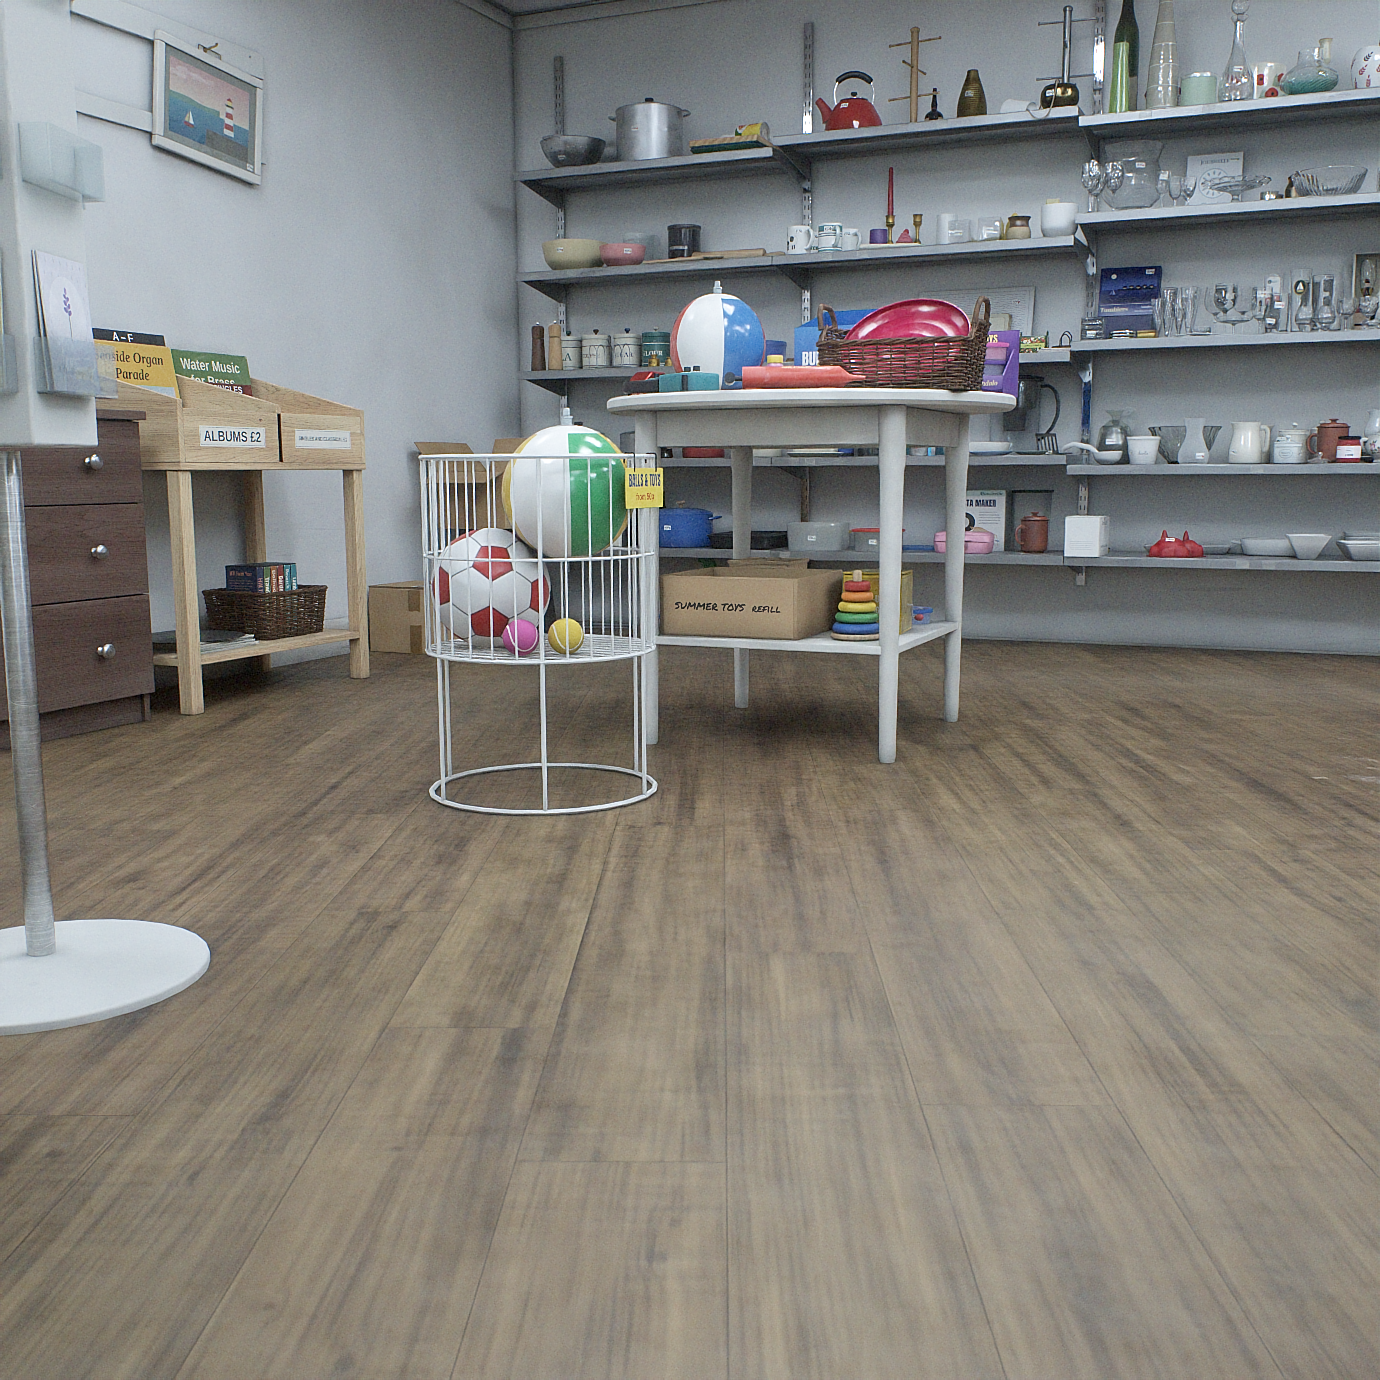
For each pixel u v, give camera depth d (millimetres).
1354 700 3780
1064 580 5049
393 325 5012
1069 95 4512
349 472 4173
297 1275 1096
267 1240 1146
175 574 3592
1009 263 4975
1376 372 4572
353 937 1892
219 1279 1091
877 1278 1088
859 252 4813
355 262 4803
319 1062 1491
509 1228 1163
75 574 3298
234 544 4354
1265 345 4672
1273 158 4605
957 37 4941
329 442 4043
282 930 1922
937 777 2858
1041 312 4955
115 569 3405
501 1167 1265
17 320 1557
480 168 5450
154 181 3984
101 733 3384
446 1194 1218
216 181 4199
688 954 1819
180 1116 1368
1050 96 4525
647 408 3019
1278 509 4741
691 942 1865
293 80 4475
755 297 5356
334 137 4668
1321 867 2202
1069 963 1780
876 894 2073
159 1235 1154
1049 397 4983
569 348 5530
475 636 2624
